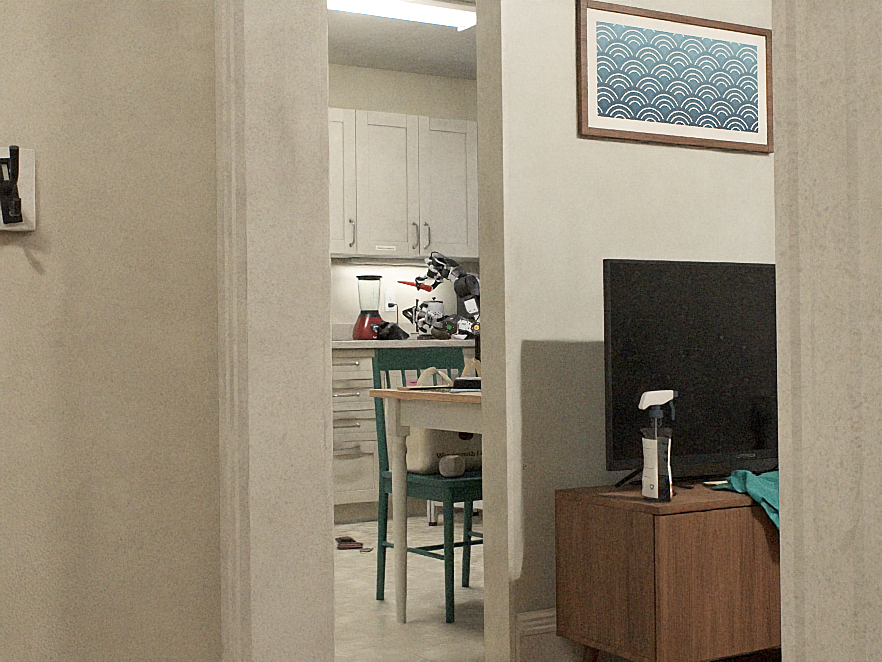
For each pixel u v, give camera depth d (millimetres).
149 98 1672
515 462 3152
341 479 6146
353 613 4126
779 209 822
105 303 1637
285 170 1697
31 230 1575
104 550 1632
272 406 1682
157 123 1677
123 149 1653
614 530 2945
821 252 793
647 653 2845
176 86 1692
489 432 3207
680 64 3442
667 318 3119
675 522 2835
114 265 1644
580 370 3263
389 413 3981
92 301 1629
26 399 1583
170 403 1681
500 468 3164
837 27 781
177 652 1681
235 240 1664
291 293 1699
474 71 7070
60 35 1612
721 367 3211
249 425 1664
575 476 3249
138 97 1664
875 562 762
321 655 1714
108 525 1635
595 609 3009
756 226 3599
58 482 1603
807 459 808
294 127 1705
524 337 3172
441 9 5553
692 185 3474
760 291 3287
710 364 3192
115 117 1648
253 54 1675
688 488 3125
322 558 1717
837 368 782
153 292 1671
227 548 1690
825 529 792
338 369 6146
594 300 3290
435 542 5577
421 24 6014
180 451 1687
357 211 6524
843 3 777
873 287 754
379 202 6602
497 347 3173
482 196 3229
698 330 3172
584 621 3047
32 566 1584
